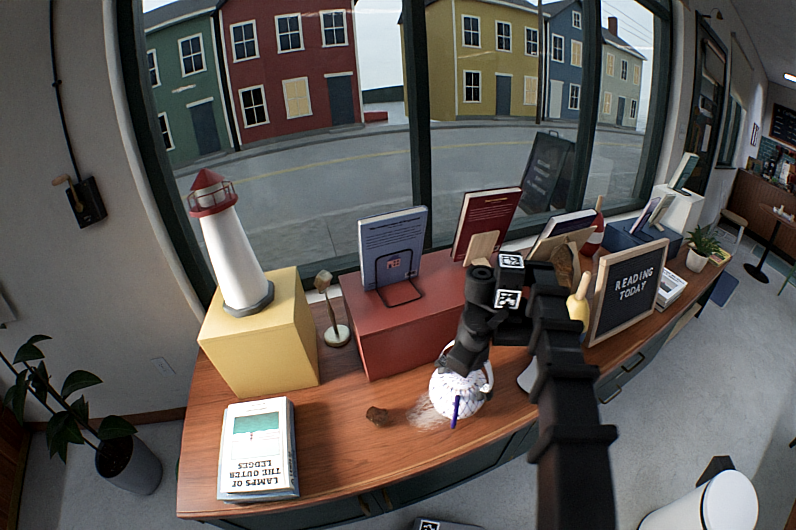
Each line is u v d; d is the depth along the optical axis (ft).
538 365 0.859
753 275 5.440
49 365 2.295
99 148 1.708
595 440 0.514
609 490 0.412
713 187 6.733
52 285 1.970
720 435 2.448
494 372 2.482
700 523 1.067
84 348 2.504
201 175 1.620
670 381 3.630
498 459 2.727
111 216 2.065
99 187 1.875
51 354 2.260
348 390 2.426
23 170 1.279
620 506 2.290
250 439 1.793
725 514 0.918
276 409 2.033
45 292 1.941
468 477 2.724
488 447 2.291
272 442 1.789
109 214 2.046
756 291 4.889
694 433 2.700
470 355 1.354
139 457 2.476
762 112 6.904
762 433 2.002
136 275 2.466
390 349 2.352
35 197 1.488
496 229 2.580
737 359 3.442
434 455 1.885
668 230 3.757
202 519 1.395
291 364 2.244
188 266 2.939
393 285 2.664
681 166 3.625
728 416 2.628
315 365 2.511
